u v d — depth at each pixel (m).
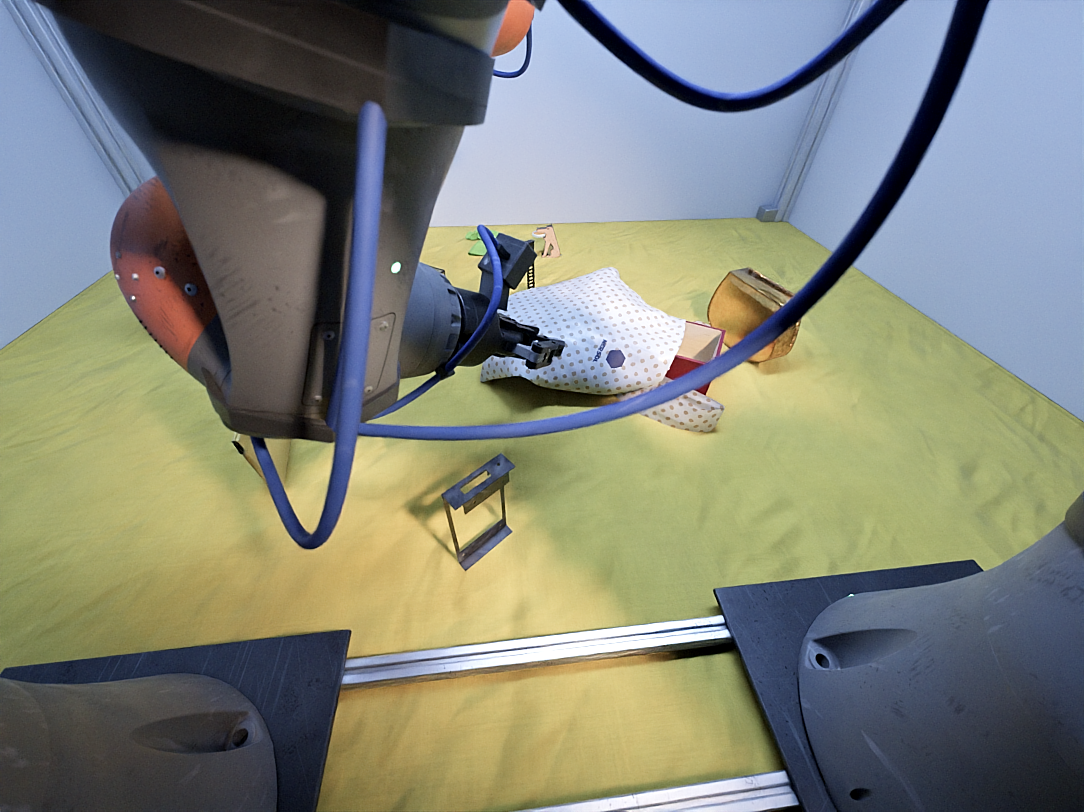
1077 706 0.193
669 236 1.113
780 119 1.055
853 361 0.719
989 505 0.509
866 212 0.125
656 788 0.320
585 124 1.015
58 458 0.545
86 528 0.472
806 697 0.333
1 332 0.716
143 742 0.241
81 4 0.097
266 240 0.150
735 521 0.489
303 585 0.429
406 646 0.389
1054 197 0.633
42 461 0.541
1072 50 0.604
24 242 0.761
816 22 0.930
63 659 0.378
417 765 0.328
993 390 0.667
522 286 0.901
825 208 1.064
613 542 0.468
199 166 0.131
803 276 0.952
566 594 0.425
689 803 0.302
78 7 0.097
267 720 0.326
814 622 0.378
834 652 0.354
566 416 0.180
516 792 0.317
